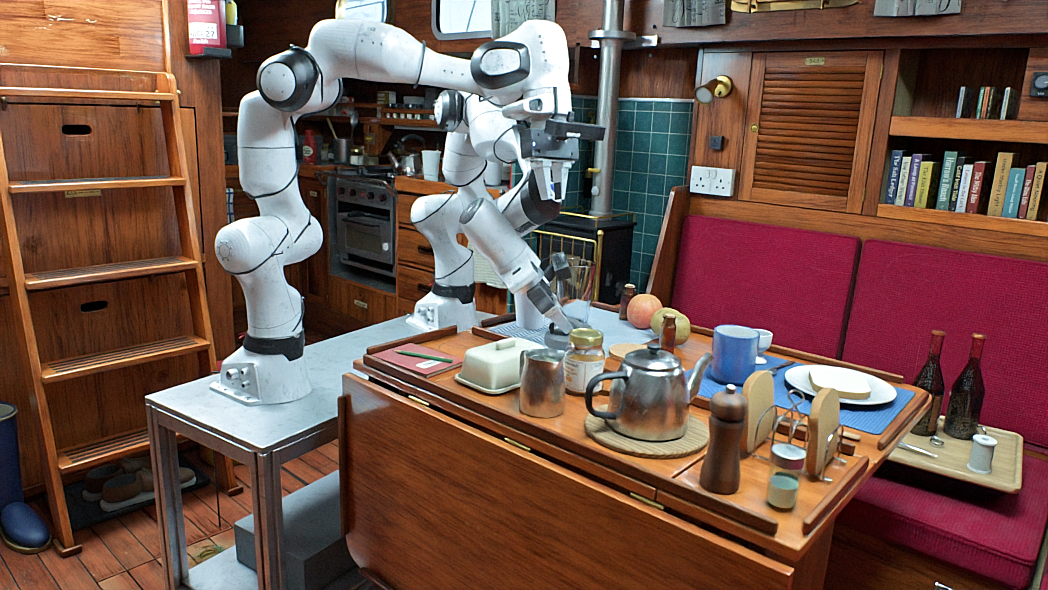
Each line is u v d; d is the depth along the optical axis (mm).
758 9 2040
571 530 994
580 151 2576
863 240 2062
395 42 1297
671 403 1017
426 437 1186
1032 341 1742
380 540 1331
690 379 1094
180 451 2465
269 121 1361
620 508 928
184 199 2130
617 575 949
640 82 2593
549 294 1440
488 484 1098
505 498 1076
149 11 2133
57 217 2044
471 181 1877
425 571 1248
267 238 1379
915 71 2122
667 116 2525
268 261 1388
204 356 2204
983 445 1454
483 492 1109
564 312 1501
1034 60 1719
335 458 2498
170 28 2177
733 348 1258
